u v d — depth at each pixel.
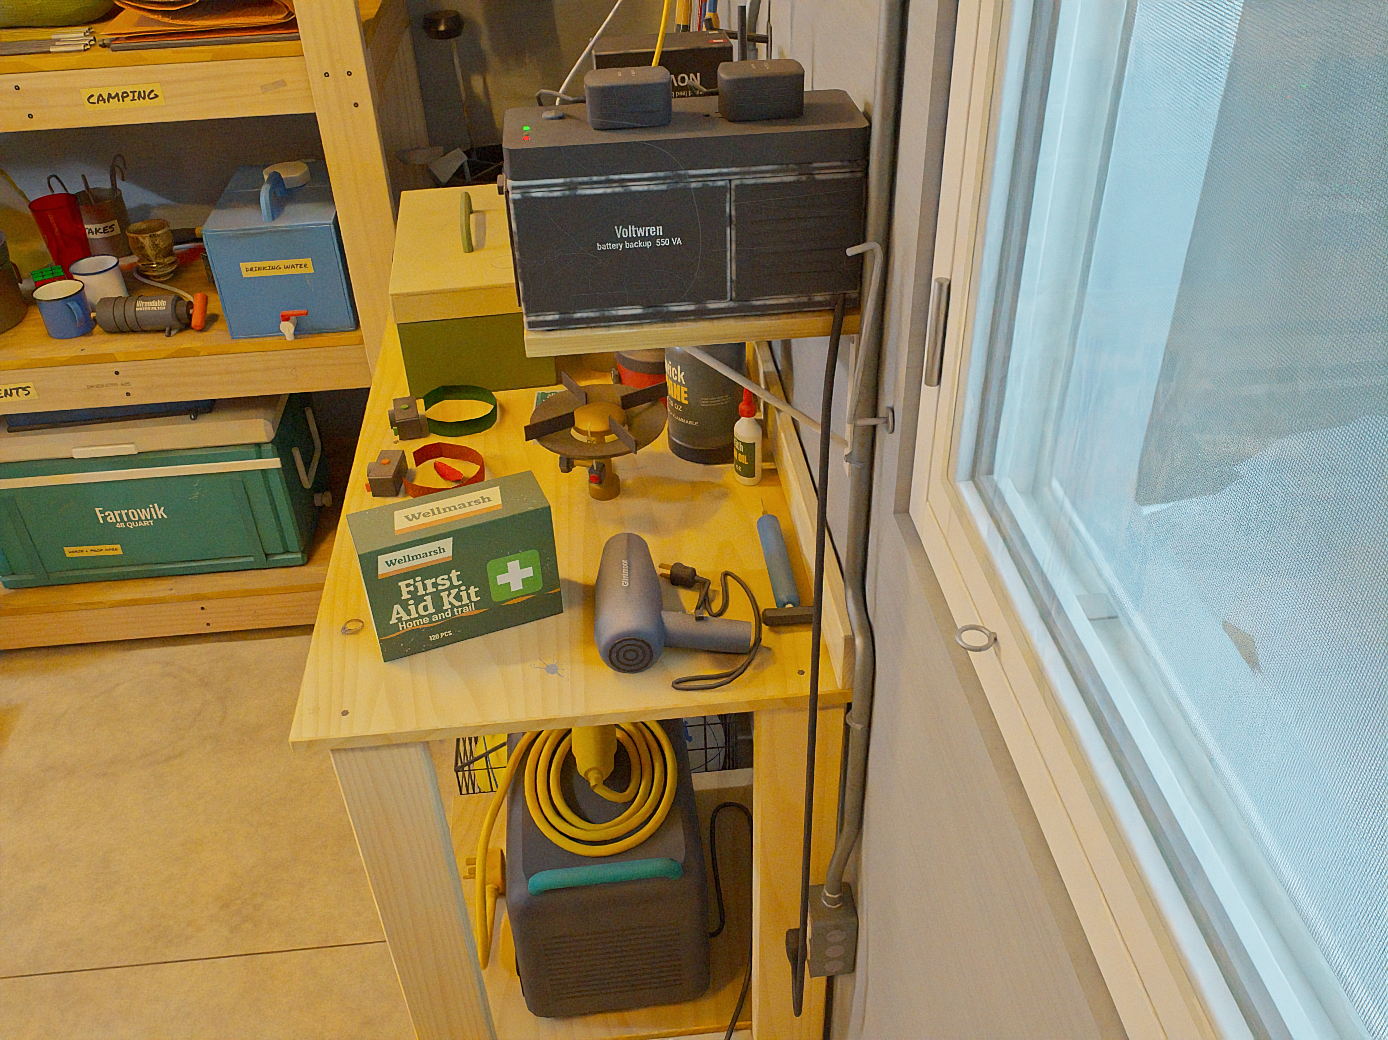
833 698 1.166
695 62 1.280
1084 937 0.650
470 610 1.211
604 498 1.426
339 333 2.125
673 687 1.164
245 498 2.360
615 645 1.147
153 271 2.301
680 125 0.889
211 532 2.402
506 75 2.425
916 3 0.784
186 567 2.447
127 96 1.842
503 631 1.243
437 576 1.172
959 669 0.822
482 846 1.531
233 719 2.335
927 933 0.966
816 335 0.968
